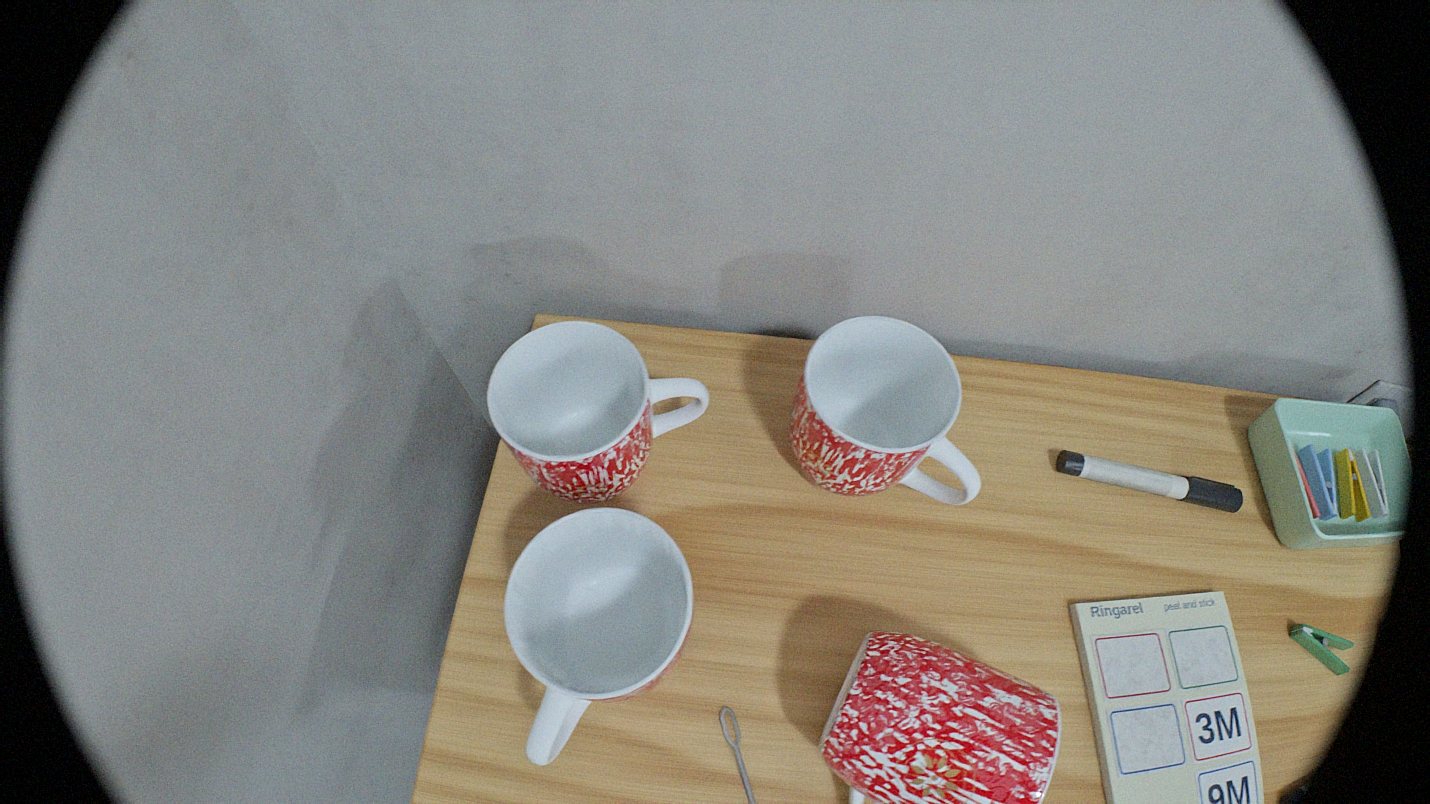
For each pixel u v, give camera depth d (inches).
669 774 12.52
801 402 13.15
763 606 14.15
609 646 13.48
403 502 20.49
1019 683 10.89
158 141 9.51
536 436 15.34
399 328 19.12
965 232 14.39
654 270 16.89
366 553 18.37
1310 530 13.64
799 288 16.92
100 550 9.18
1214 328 16.15
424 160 14.09
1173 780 12.08
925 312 17.26
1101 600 14.28
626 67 11.55
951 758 9.83
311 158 13.88
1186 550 14.85
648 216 15.09
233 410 12.39
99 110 8.04
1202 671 13.14
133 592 9.94
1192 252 13.82
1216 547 14.89
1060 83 10.68
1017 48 10.23
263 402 13.32
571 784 12.38
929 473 15.75
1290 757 12.34
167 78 9.37
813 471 14.29
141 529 10.13
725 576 14.45
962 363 17.30
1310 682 13.18
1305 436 16.29
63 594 8.32
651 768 12.56
